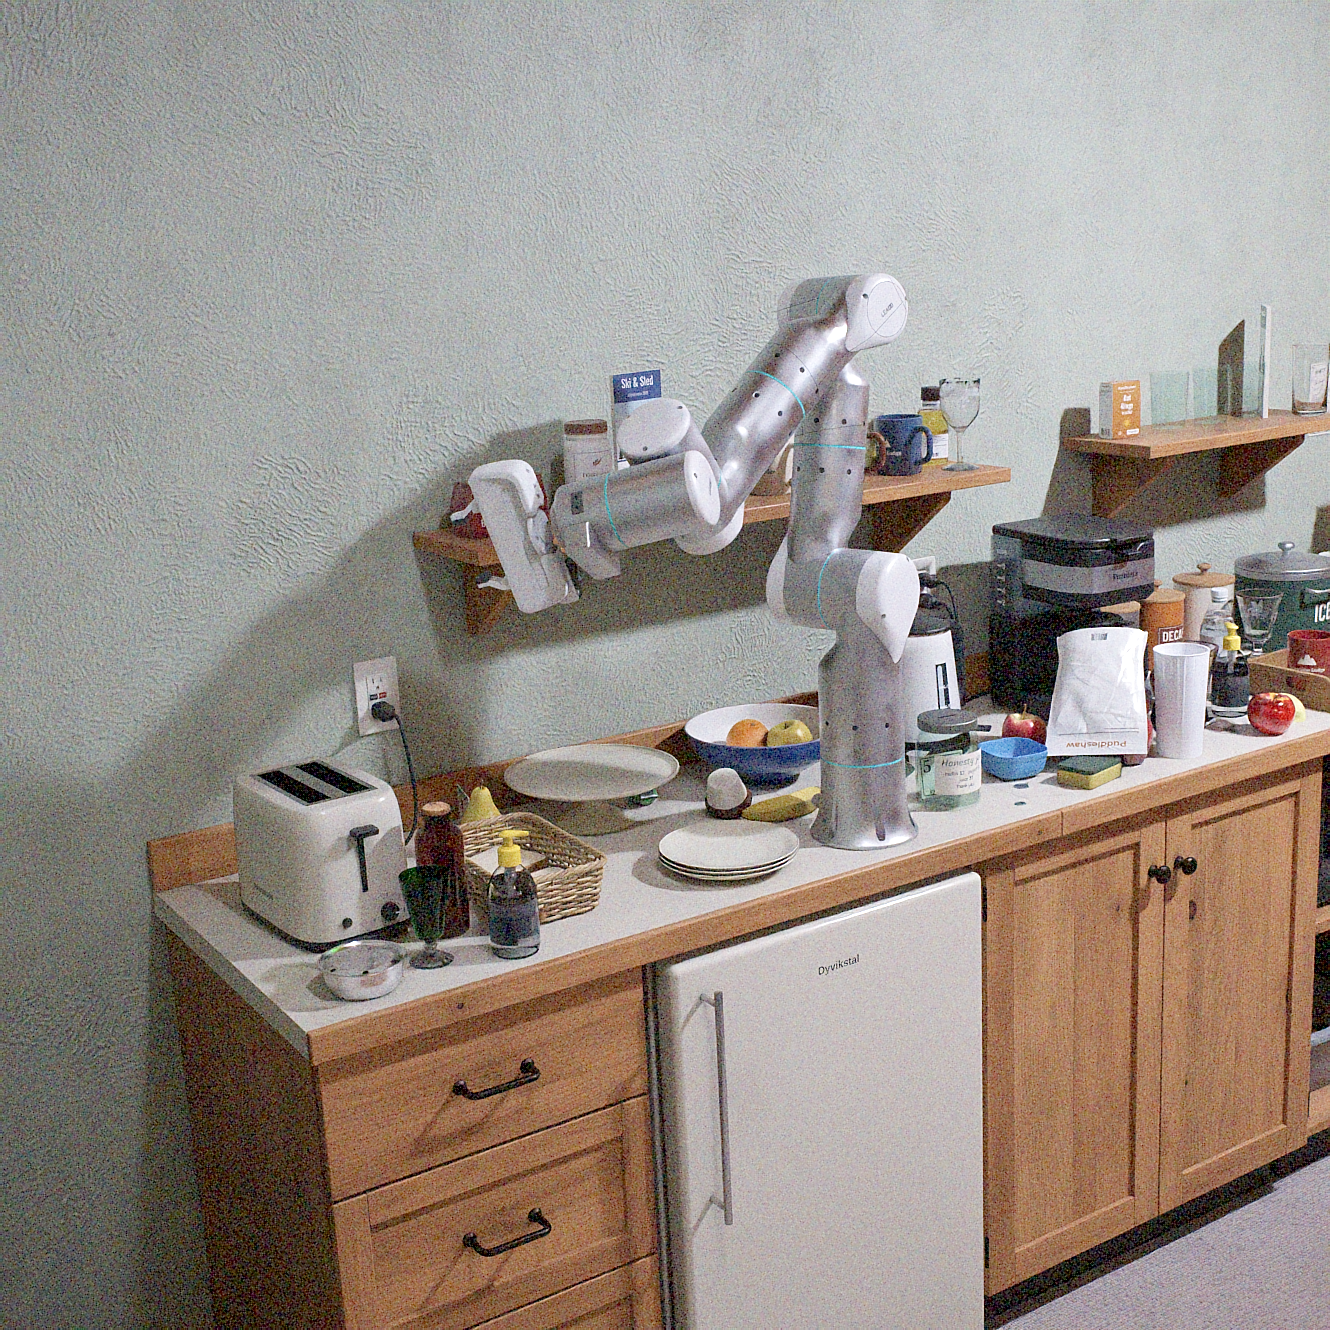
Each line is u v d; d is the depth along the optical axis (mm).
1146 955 2888
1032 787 2797
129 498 2432
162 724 2515
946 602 3291
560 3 2653
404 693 2714
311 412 2553
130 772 2502
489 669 2788
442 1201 2236
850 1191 2576
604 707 2919
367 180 2538
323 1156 2137
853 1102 2547
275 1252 2374
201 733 2549
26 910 2455
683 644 2983
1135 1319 2922
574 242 2737
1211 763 2872
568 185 2714
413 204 2582
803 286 2516
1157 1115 2977
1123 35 3282
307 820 2252
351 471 2603
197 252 2425
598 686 2905
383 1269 2206
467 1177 2240
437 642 2730
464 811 2714
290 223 2488
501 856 2221
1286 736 2993
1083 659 2902
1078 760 2816
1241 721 3091
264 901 2363
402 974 2209
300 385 2537
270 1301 2436
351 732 2677
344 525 2611
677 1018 2347
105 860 2504
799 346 2387
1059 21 3191
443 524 2699
